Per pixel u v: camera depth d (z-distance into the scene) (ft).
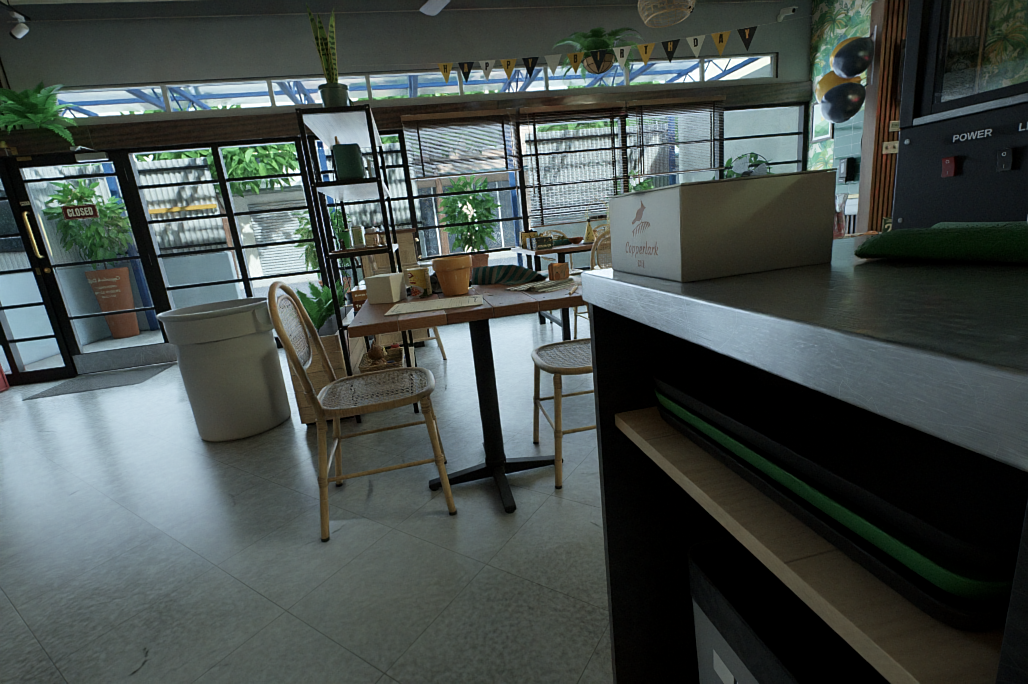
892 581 1.052
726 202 1.484
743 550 2.184
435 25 14.606
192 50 13.505
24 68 12.838
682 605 2.520
